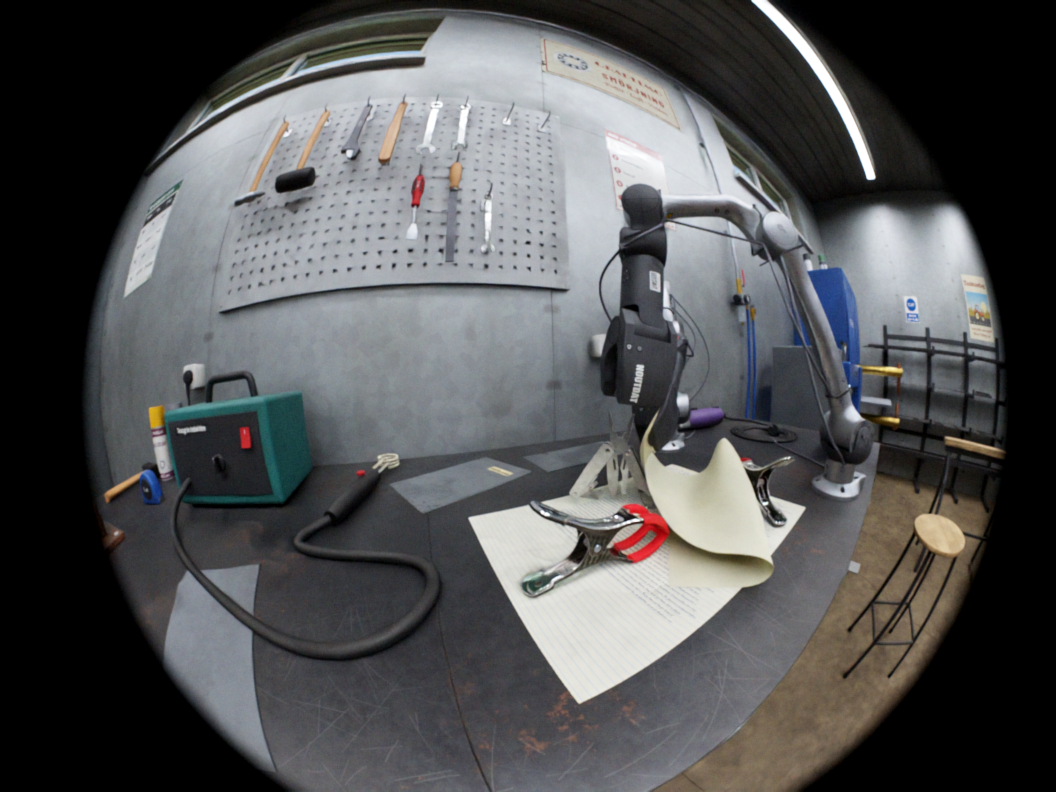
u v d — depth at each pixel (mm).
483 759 67
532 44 548
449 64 470
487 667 145
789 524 269
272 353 476
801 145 1120
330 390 554
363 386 588
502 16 410
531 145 642
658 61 821
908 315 1125
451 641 167
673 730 78
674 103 881
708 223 991
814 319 291
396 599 206
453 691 120
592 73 679
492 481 513
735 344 1114
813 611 126
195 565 114
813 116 652
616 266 817
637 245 361
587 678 135
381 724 76
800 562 195
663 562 261
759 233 301
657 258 364
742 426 818
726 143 1284
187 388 311
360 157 462
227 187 276
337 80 318
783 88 573
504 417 734
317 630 138
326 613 162
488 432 722
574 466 587
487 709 108
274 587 164
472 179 600
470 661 150
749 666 107
